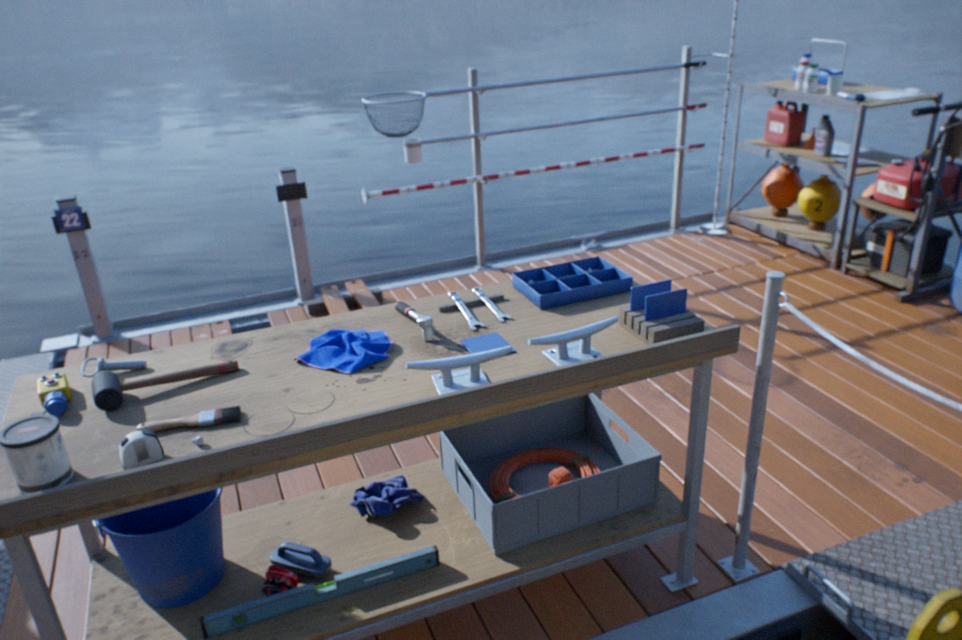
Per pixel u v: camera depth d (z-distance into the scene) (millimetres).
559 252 4870
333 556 2089
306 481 2822
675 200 5049
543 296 2144
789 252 4677
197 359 1989
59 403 1751
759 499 2609
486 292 2297
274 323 4102
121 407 1785
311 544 2137
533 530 2076
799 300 4043
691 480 2113
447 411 1674
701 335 1864
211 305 4265
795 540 2433
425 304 2238
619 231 5075
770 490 2649
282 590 1912
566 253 4847
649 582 2290
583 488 2088
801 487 2656
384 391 1792
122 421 1729
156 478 1484
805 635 2229
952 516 2483
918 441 2868
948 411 3040
